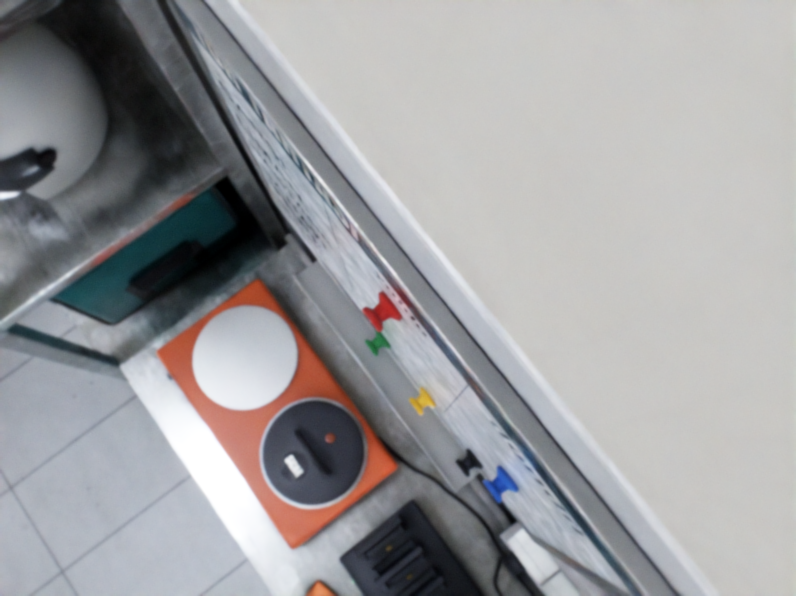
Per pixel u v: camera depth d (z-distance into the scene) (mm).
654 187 172
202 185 1152
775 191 136
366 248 569
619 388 293
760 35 114
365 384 1366
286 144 581
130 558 2108
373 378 1049
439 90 252
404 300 573
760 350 178
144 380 1378
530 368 397
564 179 212
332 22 310
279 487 1259
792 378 173
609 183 190
